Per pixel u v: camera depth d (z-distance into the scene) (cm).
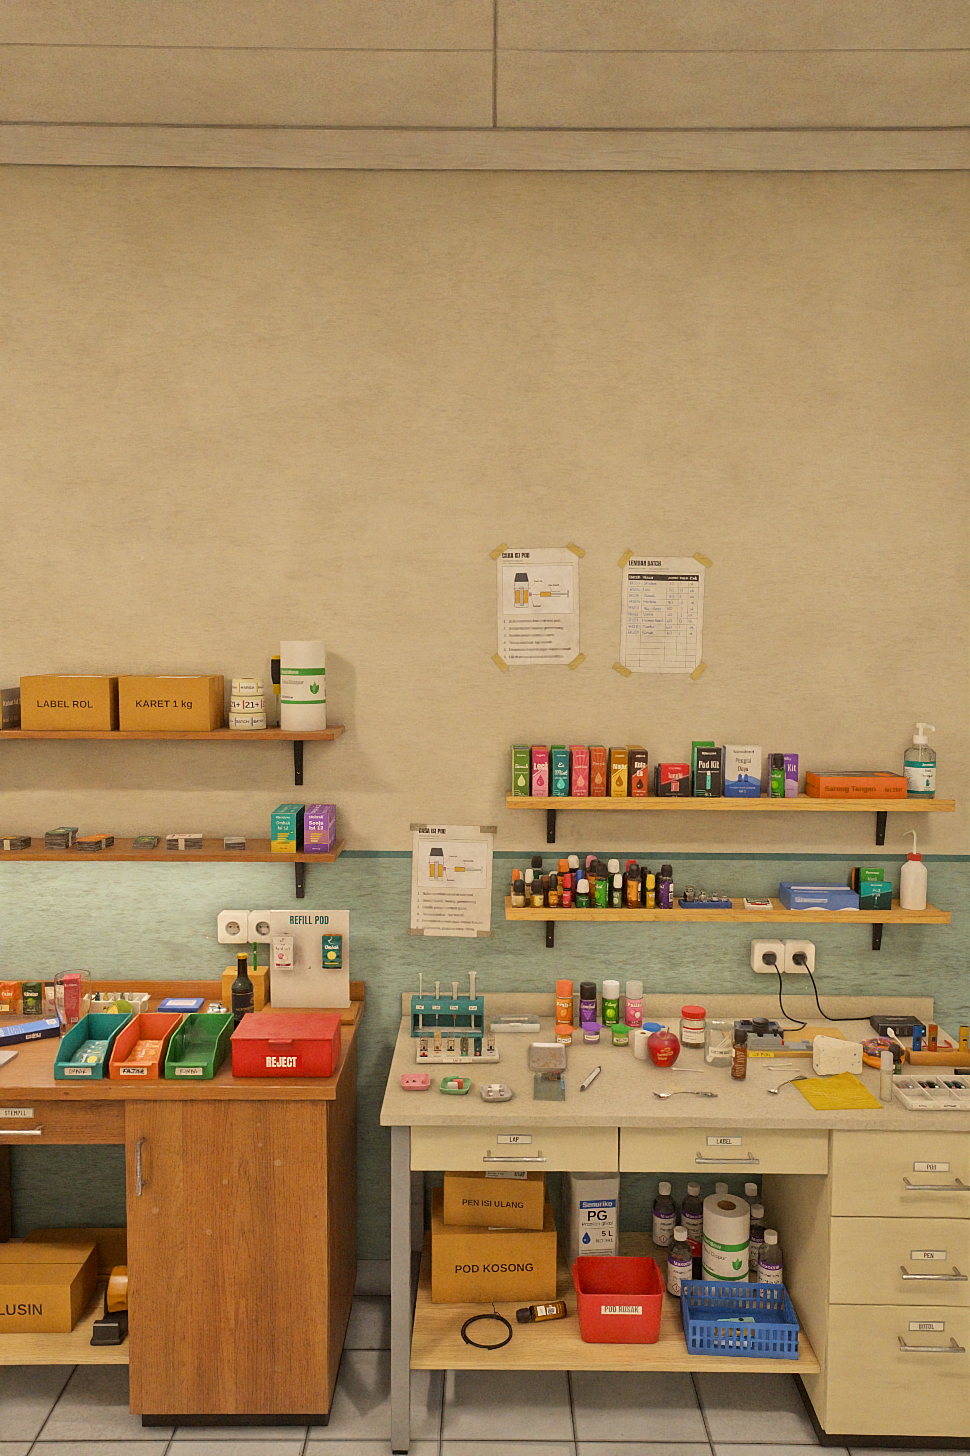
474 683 283.2
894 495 278.9
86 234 273.3
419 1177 288.9
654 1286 257.0
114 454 278.1
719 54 230.6
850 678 283.0
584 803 268.9
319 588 281.1
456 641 282.3
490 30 221.7
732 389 276.5
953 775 285.3
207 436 277.7
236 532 279.8
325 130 264.7
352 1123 282.3
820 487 278.7
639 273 274.0
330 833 273.2
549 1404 257.5
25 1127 240.2
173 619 281.8
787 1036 273.9
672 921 288.8
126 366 276.2
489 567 280.6
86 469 278.5
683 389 276.5
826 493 278.8
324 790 285.8
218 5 213.9
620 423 277.3
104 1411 255.2
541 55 231.1
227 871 287.7
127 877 287.9
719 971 290.0
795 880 287.8
